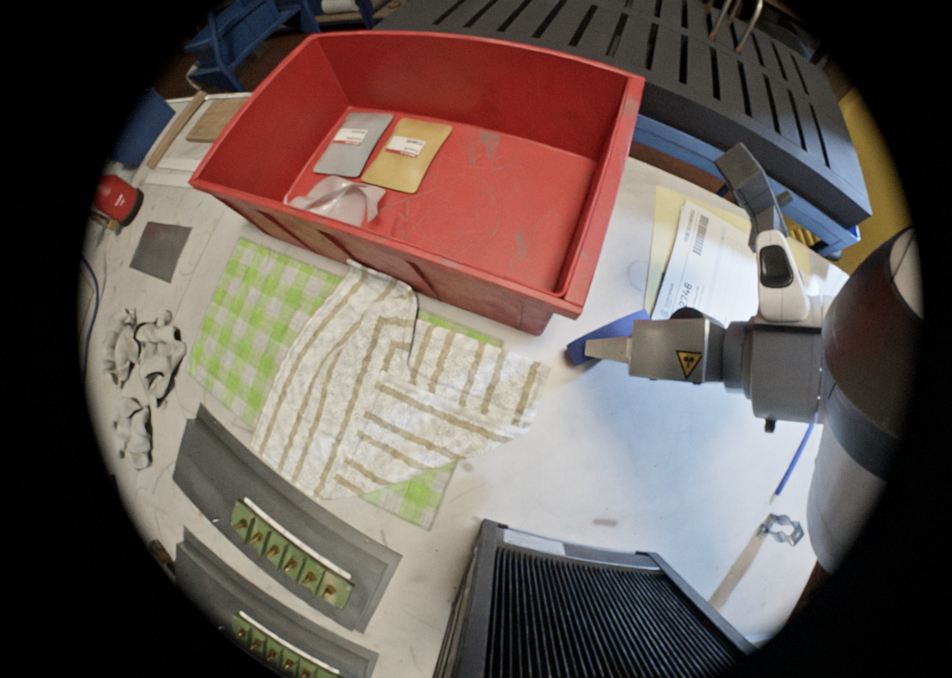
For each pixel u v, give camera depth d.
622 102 0.283
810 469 0.337
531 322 0.337
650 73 0.357
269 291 0.423
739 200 0.182
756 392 0.165
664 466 0.357
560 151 0.462
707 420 0.368
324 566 0.302
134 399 0.383
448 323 0.406
